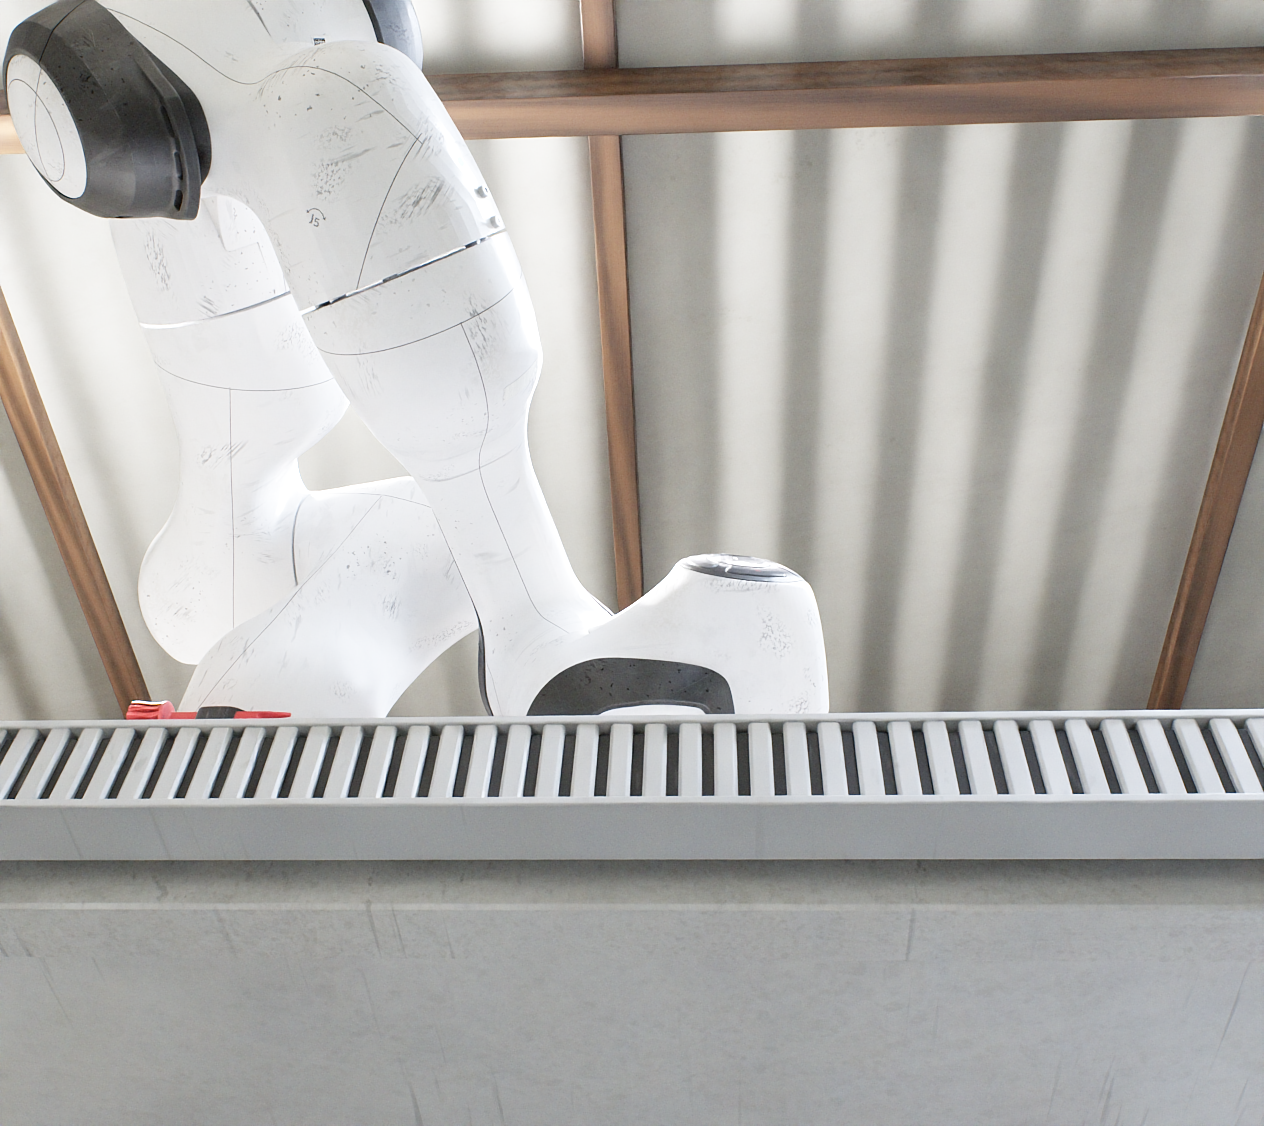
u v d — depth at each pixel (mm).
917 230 2235
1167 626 2735
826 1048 586
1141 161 2145
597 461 2552
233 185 656
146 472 2619
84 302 2394
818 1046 586
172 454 2590
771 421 2479
